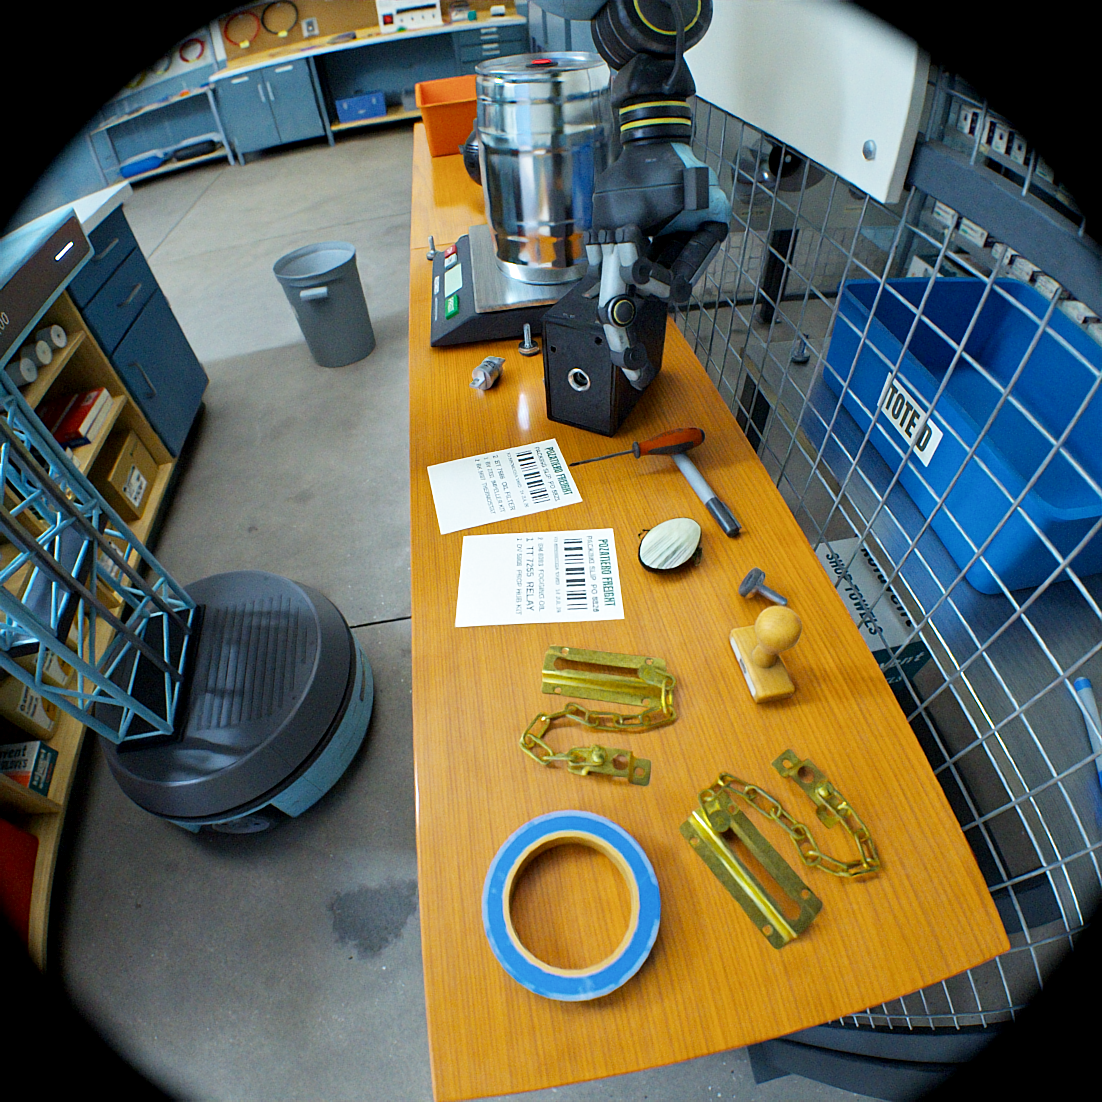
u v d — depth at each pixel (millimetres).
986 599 516
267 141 4866
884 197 357
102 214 1495
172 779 1019
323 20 4572
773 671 425
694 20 361
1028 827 351
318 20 4560
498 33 4512
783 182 1891
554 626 481
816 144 414
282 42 4646
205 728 1083
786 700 428
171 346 1950
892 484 457
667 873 359
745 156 1822
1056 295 269
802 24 376
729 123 1784
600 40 405
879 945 320
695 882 354
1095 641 477
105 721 1100
